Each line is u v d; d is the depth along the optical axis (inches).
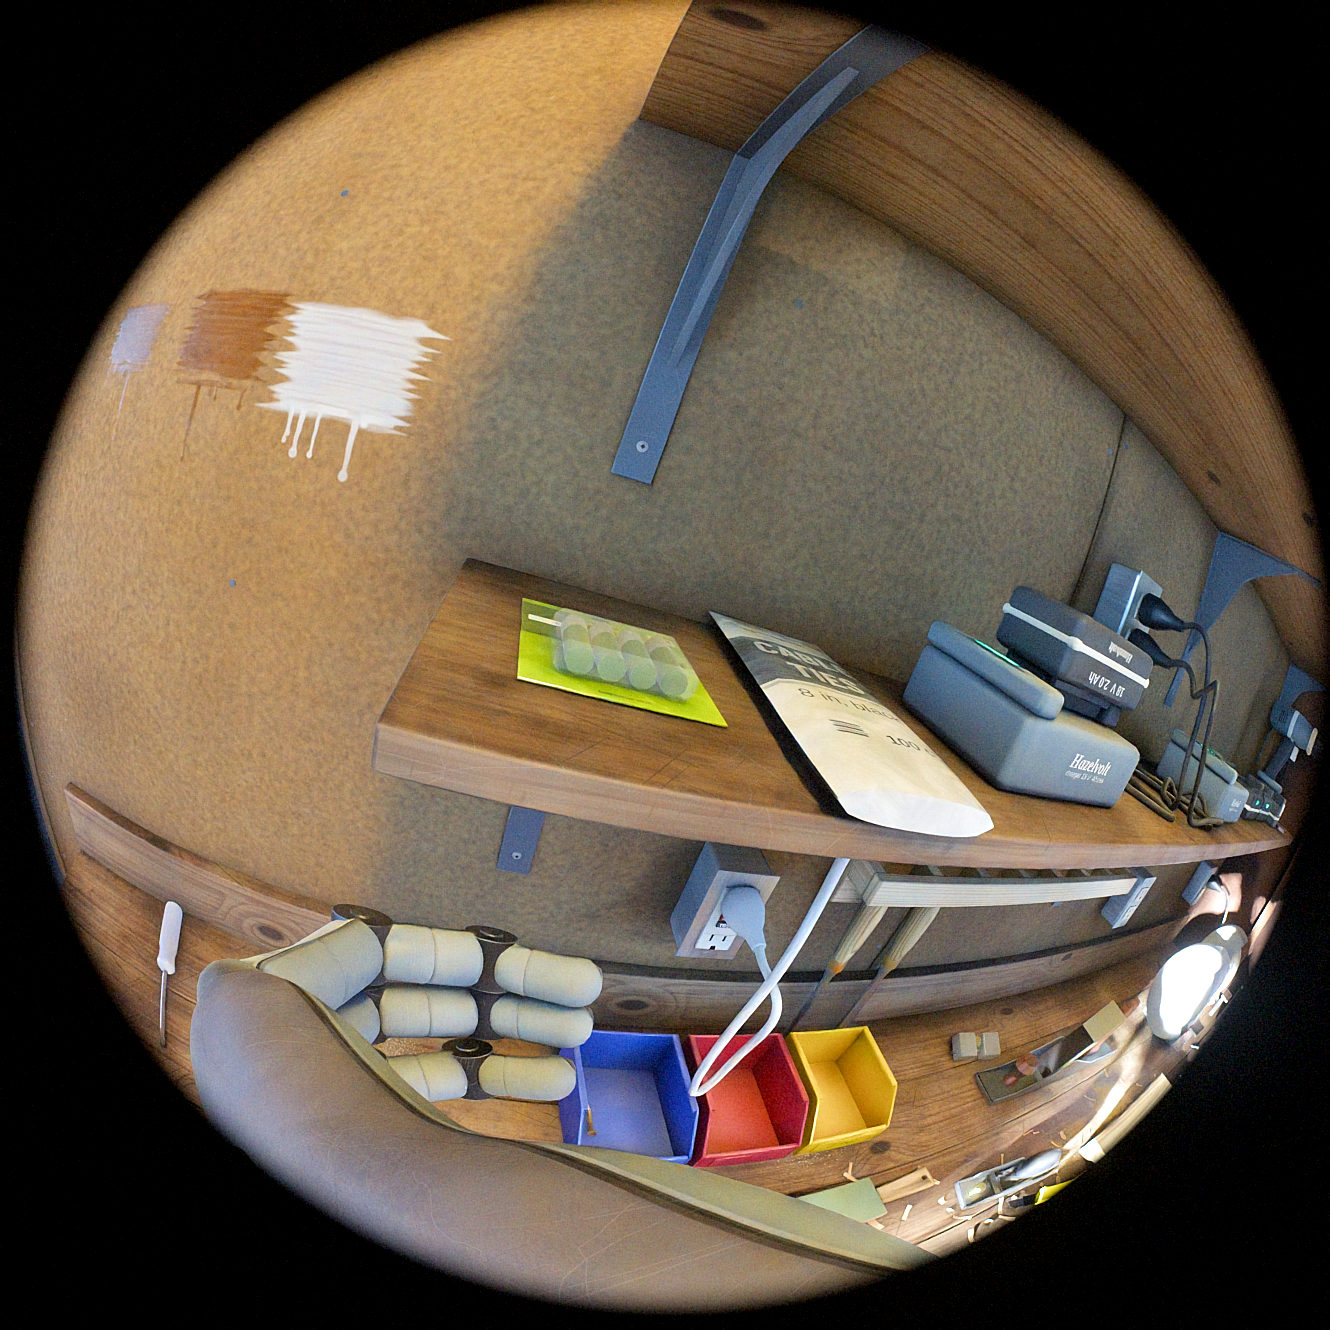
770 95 8.81
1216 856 14.93
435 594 15.52
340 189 10.59
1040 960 28.85
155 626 13.68
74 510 11.23
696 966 22.55
